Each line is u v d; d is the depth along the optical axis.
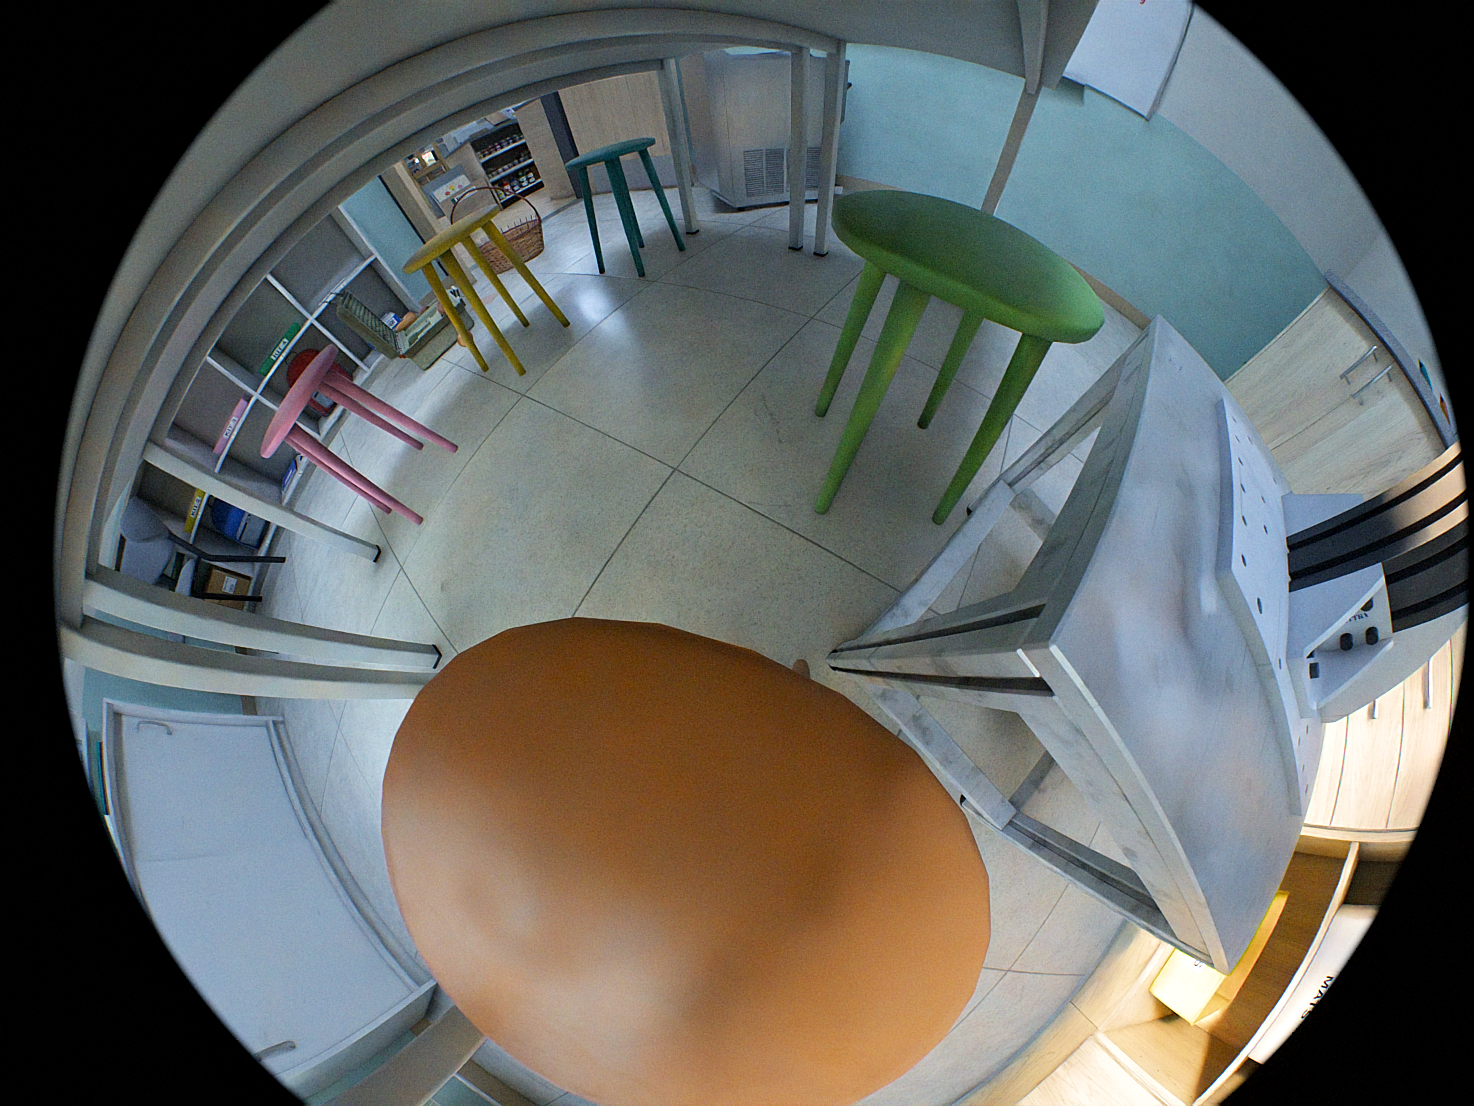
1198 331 0.635
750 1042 0.052
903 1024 0.051
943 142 0.753
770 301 0.804
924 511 0.596
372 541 0.641
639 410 0.691
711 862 0.080
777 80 0.510
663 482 0.631
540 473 0.656
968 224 0.208
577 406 0.710
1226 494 0.081
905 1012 0.054
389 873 0.068
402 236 0.710
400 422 0.518
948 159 0.823
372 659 0.371
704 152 0.836
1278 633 0.052
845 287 0.827
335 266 0.495
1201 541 0.080
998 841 0.406
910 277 0.187
